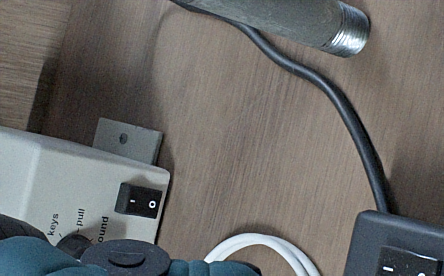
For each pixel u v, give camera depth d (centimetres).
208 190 45.6
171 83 49.5
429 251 31.0
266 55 43.5
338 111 39.4
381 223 32.7
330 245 39.0
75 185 44.2
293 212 41.0
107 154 48.6
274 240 40.6
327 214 39.4
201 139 46.7
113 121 52.5
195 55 48.4
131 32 53.3
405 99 37.4
